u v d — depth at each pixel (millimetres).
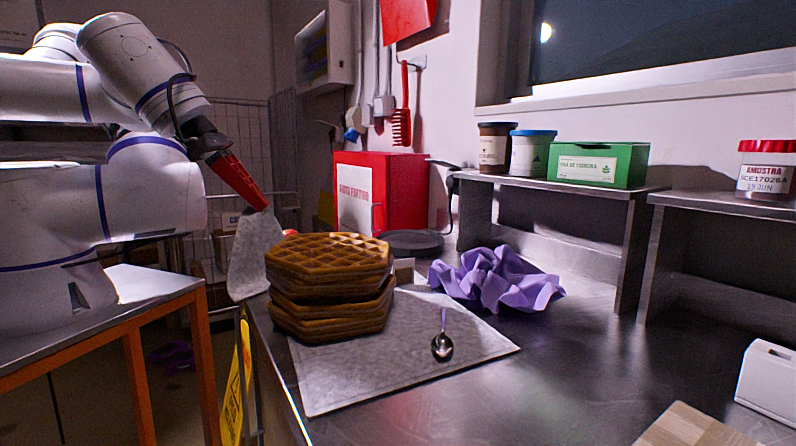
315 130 1989
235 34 2459
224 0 2388
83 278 635
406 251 784
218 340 1994
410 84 1156
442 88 1021
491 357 418
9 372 501
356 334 458
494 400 353
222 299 2063
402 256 788
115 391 1581
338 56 1453
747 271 499
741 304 496
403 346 438
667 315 534
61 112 550
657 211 475
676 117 552
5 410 1463
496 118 861
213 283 1918
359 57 1406
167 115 518
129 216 646
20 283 569
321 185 1993
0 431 1358
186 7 2278
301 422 322
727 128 502
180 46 2297
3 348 534
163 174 688
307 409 333
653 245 483
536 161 658
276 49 2531
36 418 1423
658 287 506
